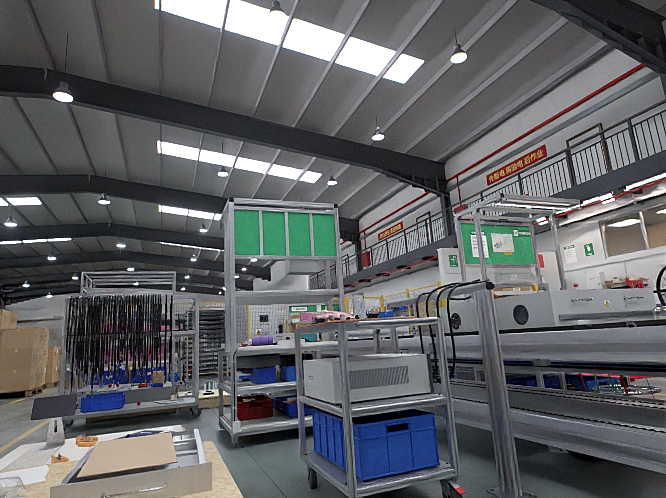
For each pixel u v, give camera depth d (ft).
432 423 6.491
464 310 9.082
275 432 12.213
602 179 30.019
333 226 12.918
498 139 48.510
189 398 16.907
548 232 36.699
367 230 79.382
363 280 67.607
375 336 8.646
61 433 8.393
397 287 60.196
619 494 6.292
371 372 6.552
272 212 12.301
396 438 6.217
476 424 8.592
